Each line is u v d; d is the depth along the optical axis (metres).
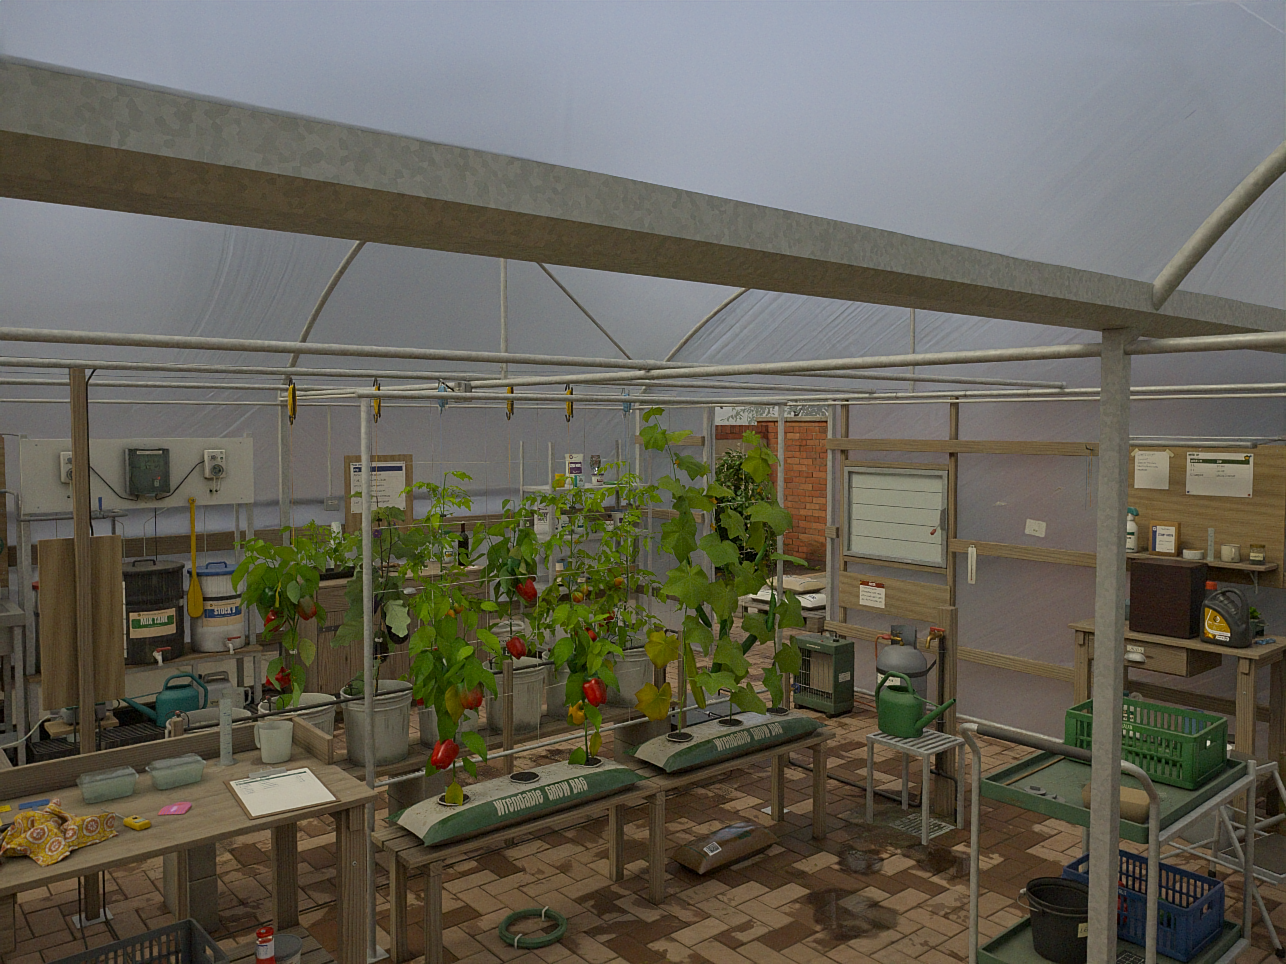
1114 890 2.415
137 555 5.964
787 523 4.418
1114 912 2.420
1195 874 3.319
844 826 4.601
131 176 0.950
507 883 4.021
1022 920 3.288
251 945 3.002
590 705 3.765
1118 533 2.356
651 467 7.860
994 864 4.202
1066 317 2.105
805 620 9.350
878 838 4.455
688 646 4.108
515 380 4.346
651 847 3.847
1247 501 4.822
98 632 3.726
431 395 3.501
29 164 0.899
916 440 6.266
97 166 0.928
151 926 3.676
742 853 4.197
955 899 3.889
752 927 3.671
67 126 0.896
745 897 3.904
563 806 3.561
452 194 1.142
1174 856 4.281
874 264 1.633
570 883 4.027
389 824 4.426
